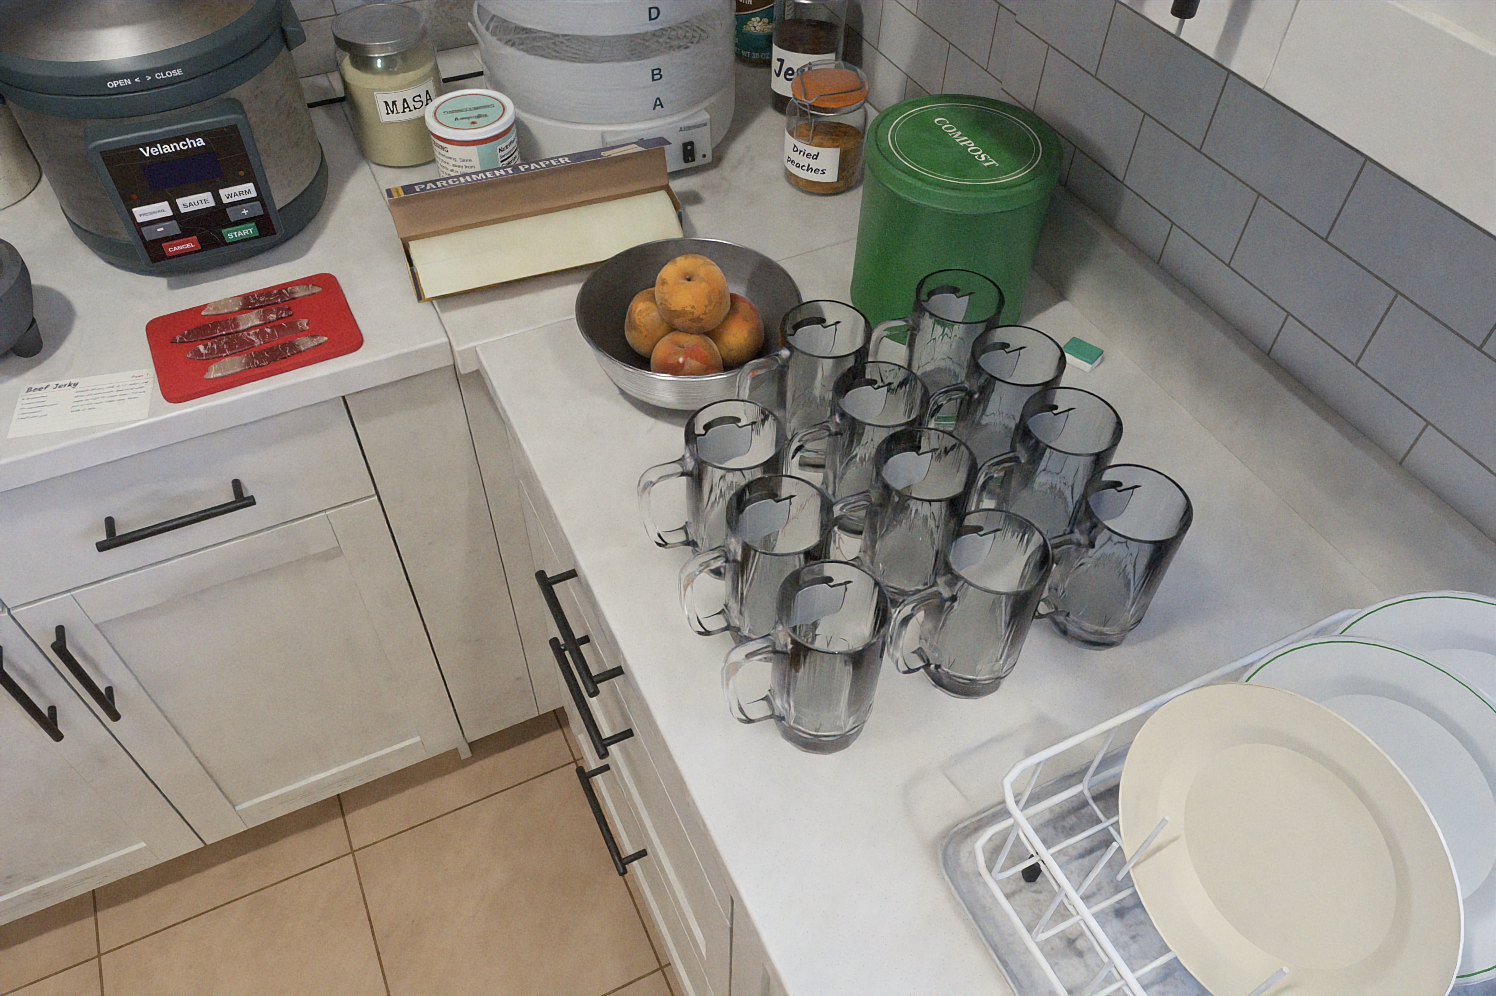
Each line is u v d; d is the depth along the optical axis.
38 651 1.208
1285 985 0.632
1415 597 0.690
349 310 1.150
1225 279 1.001
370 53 1.239
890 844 0.775
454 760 1.817
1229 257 0.988
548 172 1.186
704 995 1.325
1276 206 0.923
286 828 1.733
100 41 1.012
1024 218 1.030
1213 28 0.532
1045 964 0.685
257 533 1.232
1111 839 0.776
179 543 1.190
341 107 1.453
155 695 1.348
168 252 1.130
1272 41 0.504
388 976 1.585
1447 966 0.548
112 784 1.416
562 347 1.130
